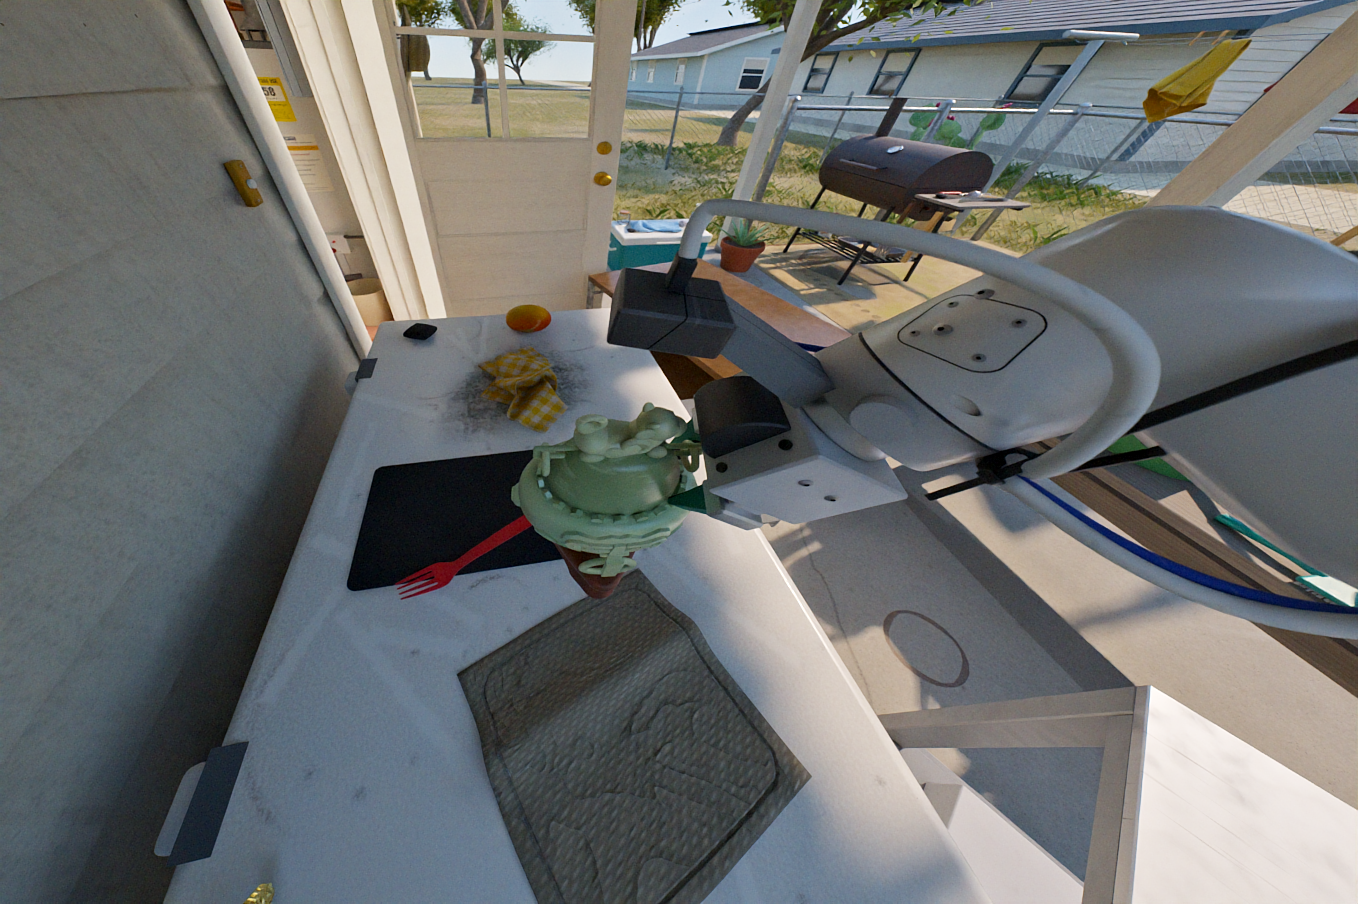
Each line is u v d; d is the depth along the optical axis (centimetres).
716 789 30.4
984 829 58.0
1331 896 31.5
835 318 236.2
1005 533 125.6
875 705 90.1
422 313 205.3
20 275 32.0
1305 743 86.7
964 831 57.8
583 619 39.5
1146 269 12.4
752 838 28.4
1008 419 14.5
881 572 114.6
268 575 58.7
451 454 56.2
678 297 16.1
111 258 40.8
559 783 30.4
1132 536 107.1
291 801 29.4
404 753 31.6
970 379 14.7
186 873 26.7
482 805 29.5
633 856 27.7
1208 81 219.5
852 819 29.4
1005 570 116.0
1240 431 11.1
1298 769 83.3
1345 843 33.7
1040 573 115.6
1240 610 12.2
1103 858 34.4
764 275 285.6
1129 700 42.7
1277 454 10.7
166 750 40.5
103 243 39.1
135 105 45.6
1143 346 9.6
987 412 14.7
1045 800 78.8
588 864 27.3
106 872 34.0
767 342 16.3
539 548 45.2
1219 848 33.3
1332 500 10.1
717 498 21.4
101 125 41.1
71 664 33.4
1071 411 13.8
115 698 36.0
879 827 29.1
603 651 37.2
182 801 30.6
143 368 42.0
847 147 265.4
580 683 34.5
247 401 57.8
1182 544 99.0
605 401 66.2
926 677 94.6
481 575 42.9
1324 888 31.8
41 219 34.2
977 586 112.1
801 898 26.5
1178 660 98.8
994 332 14.5
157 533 41.4
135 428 41.1
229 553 51.2
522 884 26.7
